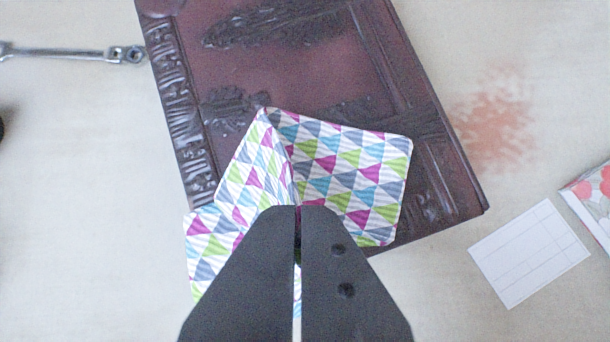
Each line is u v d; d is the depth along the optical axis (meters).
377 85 0.260
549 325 0.275
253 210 0.218
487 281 0.284
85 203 0.305
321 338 0.100
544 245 0.289
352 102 0.257
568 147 0.310
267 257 0.126
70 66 0.338
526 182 0.303
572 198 0.288
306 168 0.234
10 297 0.287
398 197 0.221
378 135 0.233
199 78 0.264
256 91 0.260
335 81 0.261
